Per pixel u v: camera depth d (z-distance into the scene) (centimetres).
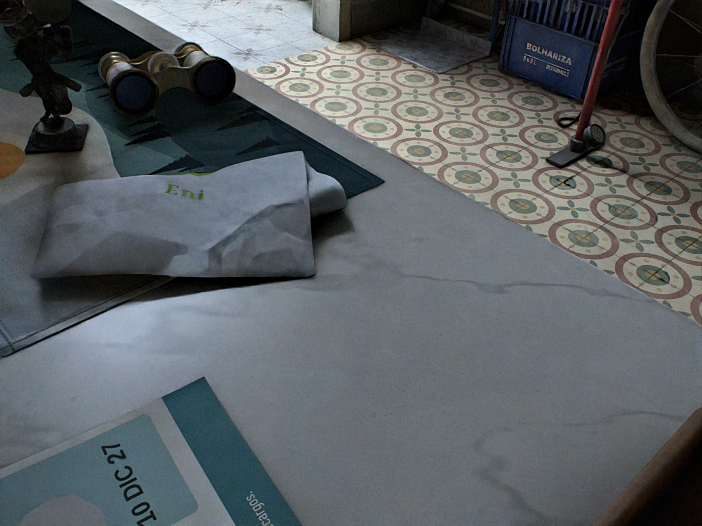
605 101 249.7
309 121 53.2
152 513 26.5
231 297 36.7
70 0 67.6
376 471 28.5
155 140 49.7
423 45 284.9
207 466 28.2
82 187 40.8
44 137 47.5
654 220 189.1
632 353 34.5
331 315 35.9
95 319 34.9
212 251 38.1
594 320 36.4
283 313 35.8
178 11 307.5
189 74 52.7
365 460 28.9
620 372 33.5
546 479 28.5
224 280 37.7
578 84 245.8
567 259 40.5
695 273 171.0
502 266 39.7
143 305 35.9
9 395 30.8
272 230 39.2
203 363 32.8
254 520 26.3
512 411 31.3
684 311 159.4
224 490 27.3
